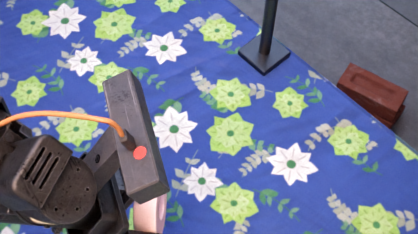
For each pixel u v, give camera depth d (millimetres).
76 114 422
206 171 749
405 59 1999
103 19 893
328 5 2138
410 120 1860
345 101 811
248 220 711
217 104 807
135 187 437
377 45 2033
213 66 844
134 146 453
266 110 802
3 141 460
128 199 542
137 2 914
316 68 1975
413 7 2135
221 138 776
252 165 754
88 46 863
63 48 861
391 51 2019
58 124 787
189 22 891
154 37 874
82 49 860
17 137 469
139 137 460
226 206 722
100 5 910
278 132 782
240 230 704
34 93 815
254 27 886
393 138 778
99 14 899
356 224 710
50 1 914
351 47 2028
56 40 869
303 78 833
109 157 475
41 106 803
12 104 804
